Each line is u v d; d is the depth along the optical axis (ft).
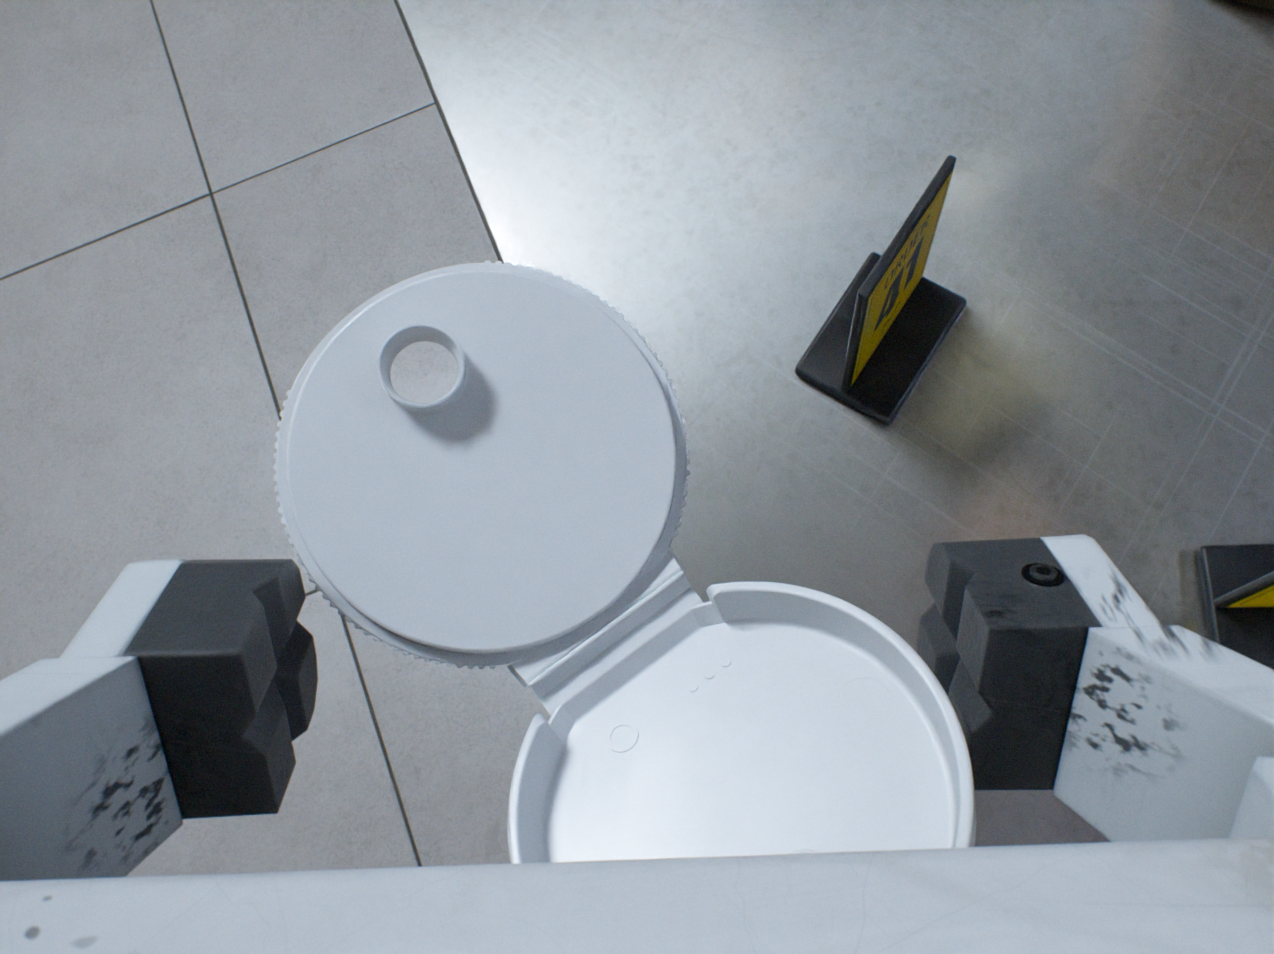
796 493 1.264
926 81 1.404
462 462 0.348
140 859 0.301
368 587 0.340
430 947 0.169
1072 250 1.316
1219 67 1.368
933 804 0.307
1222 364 1.257
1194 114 1.352
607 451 0.354
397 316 0.351
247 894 0.182
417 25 1.513
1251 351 1.258
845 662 0.339
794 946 0.169
